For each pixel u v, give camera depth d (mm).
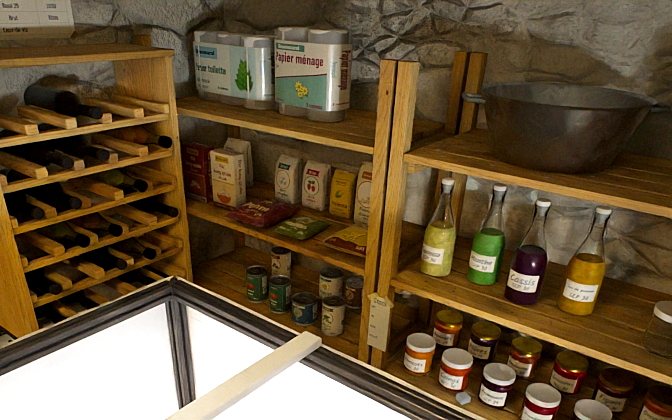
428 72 1535
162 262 1861
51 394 975
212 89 1735
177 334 1121
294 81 1517
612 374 1404
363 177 1648
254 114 1587
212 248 2246
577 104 1284
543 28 1317
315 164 1784
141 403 1149
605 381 1383
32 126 1284
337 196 1746
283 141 1963
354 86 1698
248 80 1622
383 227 1341
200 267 2100
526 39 1349
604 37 1248
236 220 1689
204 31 1732
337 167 1857
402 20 1525
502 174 1110
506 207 1542
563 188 1047
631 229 1363
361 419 911
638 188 1044
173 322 1112
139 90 1619
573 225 1446
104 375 1053
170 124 1589
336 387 919
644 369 1080
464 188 1584
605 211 1149
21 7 1409
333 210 1777
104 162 1485
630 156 1266
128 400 1118
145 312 1082
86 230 1538
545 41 1325
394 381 818
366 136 1374
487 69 1433
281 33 1493
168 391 1209
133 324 1064
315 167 1778
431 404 776
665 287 1365
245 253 2225
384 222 1333
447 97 1528
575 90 1283
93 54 1330
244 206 1698
